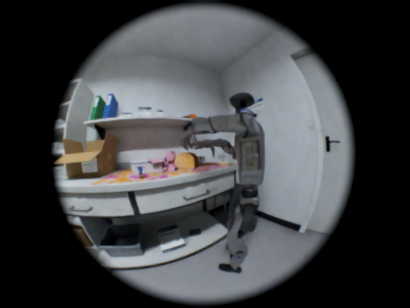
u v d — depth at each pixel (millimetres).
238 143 347
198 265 396
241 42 600
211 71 1290
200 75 1161
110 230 371
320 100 298
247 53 760
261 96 838
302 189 511
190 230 712
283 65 453
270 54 505
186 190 416
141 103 759
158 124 818
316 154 405
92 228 244
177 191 393
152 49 618
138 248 329
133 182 290
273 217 747
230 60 993
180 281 227
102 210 191
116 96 587
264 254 374
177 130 983
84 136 395
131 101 695
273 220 737
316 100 336
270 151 857
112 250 203
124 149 684
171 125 914
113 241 321
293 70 389
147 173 470
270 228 660
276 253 326
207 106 1207
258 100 885
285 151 698
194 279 256
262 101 842
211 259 457
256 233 666
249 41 549
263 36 392
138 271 212
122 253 240
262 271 220
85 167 252
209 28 431
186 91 1039
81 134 348
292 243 330
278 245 398
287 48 293
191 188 430
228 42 638
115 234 393
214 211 1141
